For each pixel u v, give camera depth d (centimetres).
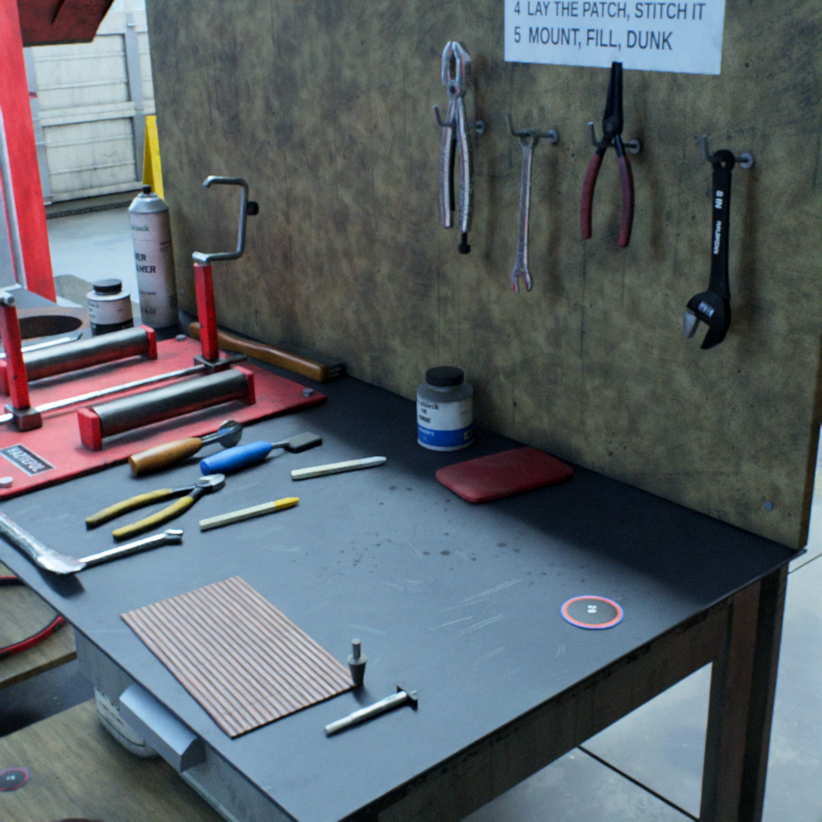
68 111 780.7
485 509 134.0
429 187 152.6
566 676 102.6
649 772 227.3
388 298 165.2
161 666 105.5
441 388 148.8
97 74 790.7
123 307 197.4
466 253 143.8
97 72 790.3
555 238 137.7
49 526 132.5
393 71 152.3
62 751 205.8
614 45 124.1
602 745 235.4
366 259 166.9
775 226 114.8
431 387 149.6
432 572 120.5
